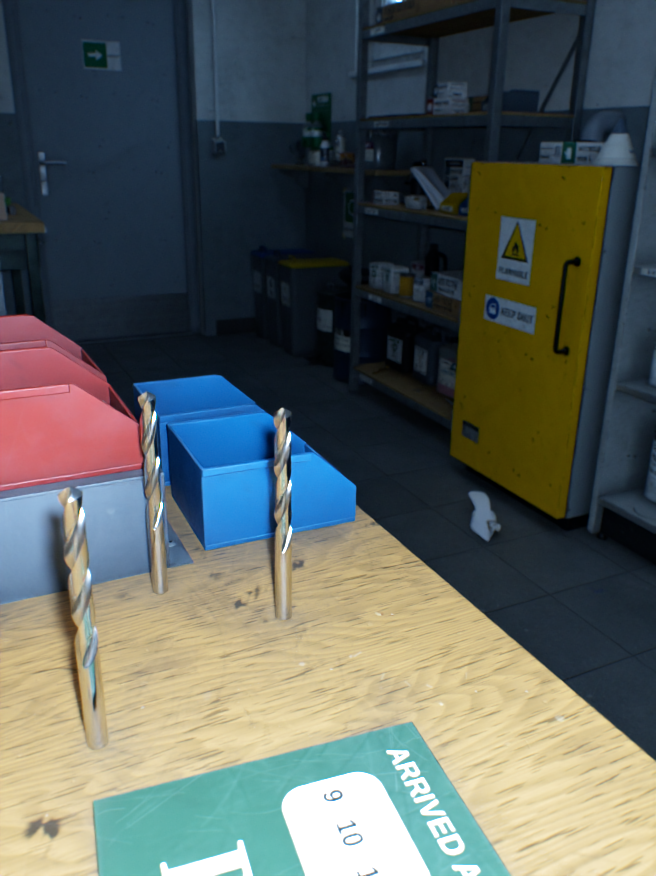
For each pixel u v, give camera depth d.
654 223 2.107
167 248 4.761
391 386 3.472
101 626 0.449
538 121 2.669
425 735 0.370
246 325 5.026
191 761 0.351
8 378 0.529
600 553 2.338
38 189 4.334
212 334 4.952
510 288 2.446
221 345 4.713
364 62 3.310
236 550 0.537
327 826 0.313
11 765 0.347
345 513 0.576
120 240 4.621
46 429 0.457
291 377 4.079
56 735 0.365
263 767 0.342
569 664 1.825
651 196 2.071
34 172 4.298
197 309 4.957
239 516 0.537
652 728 1.626
